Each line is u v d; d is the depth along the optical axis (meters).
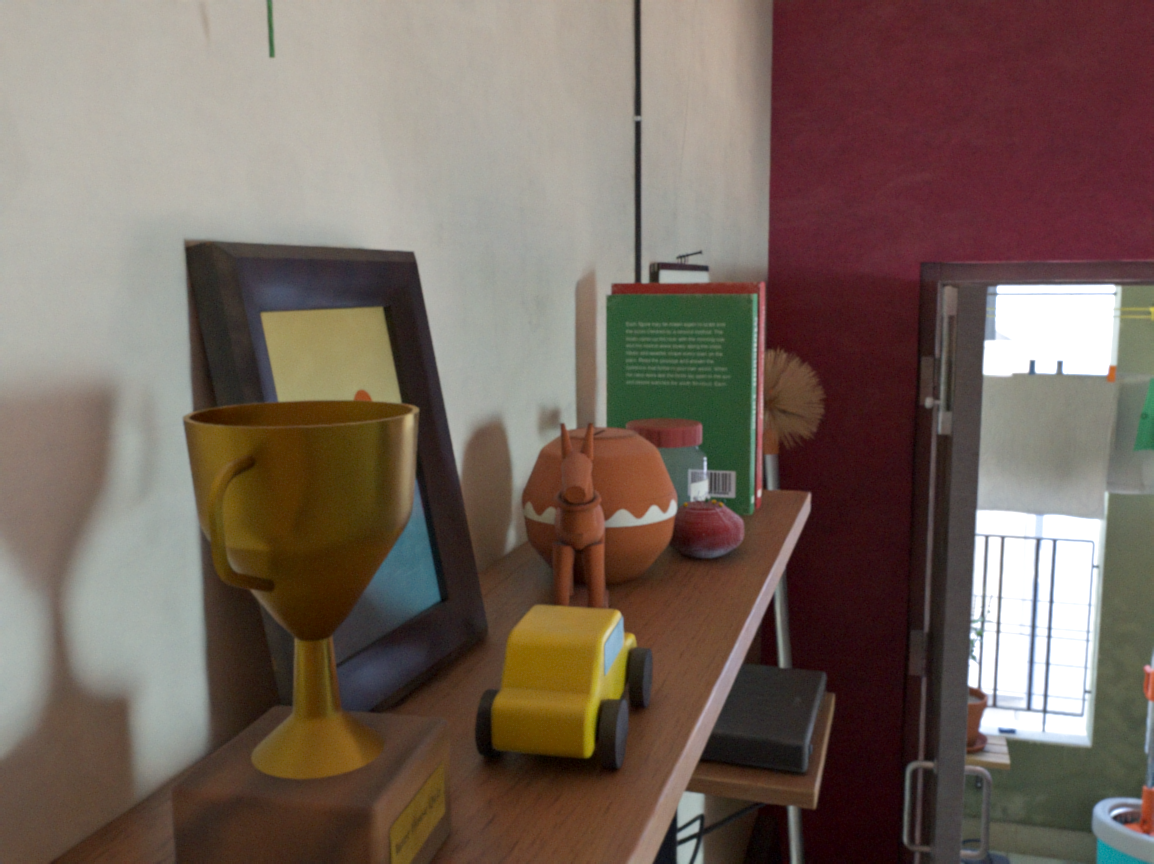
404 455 0.338
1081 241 2.021
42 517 0.372
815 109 2.125
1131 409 2.874
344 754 0.350
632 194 1.129
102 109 0.392
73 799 0.391
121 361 0.407
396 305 0.575
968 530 1.419
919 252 2.107
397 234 0.620
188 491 0.447
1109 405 2.809
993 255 2.069
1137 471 2.898
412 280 0.581
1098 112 1.982
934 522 2.146
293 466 0.314
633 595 0.695
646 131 1.177
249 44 0.477
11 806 0.364
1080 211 2.014
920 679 2.305
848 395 2.185
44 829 0.378
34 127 0.363
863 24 2.078
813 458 2.224
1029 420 2.878
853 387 2.180
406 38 0.621
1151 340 3.156
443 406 0.591
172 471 0.437
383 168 0.600
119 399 0.406
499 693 0.445
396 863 0.340
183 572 0.446
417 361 0.580
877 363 2.160
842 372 2.182
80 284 0.385
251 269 0.452
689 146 1.401
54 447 0.376
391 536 0.341
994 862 3.397
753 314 0.905
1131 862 3.034
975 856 1.548
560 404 0.921
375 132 0.590
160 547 0.432
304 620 0.343
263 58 0.487
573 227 0.938
